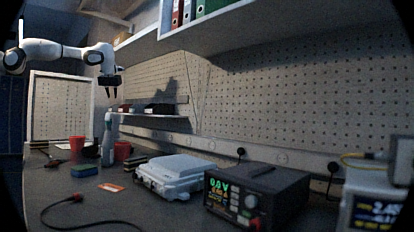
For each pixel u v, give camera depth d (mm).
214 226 452
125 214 479
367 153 310
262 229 402
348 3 482
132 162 849
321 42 684
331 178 591
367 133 576
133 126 1591
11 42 3547
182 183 605
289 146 758
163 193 572
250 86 892
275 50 812
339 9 520
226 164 970
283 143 775
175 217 486
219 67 1027
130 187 668
